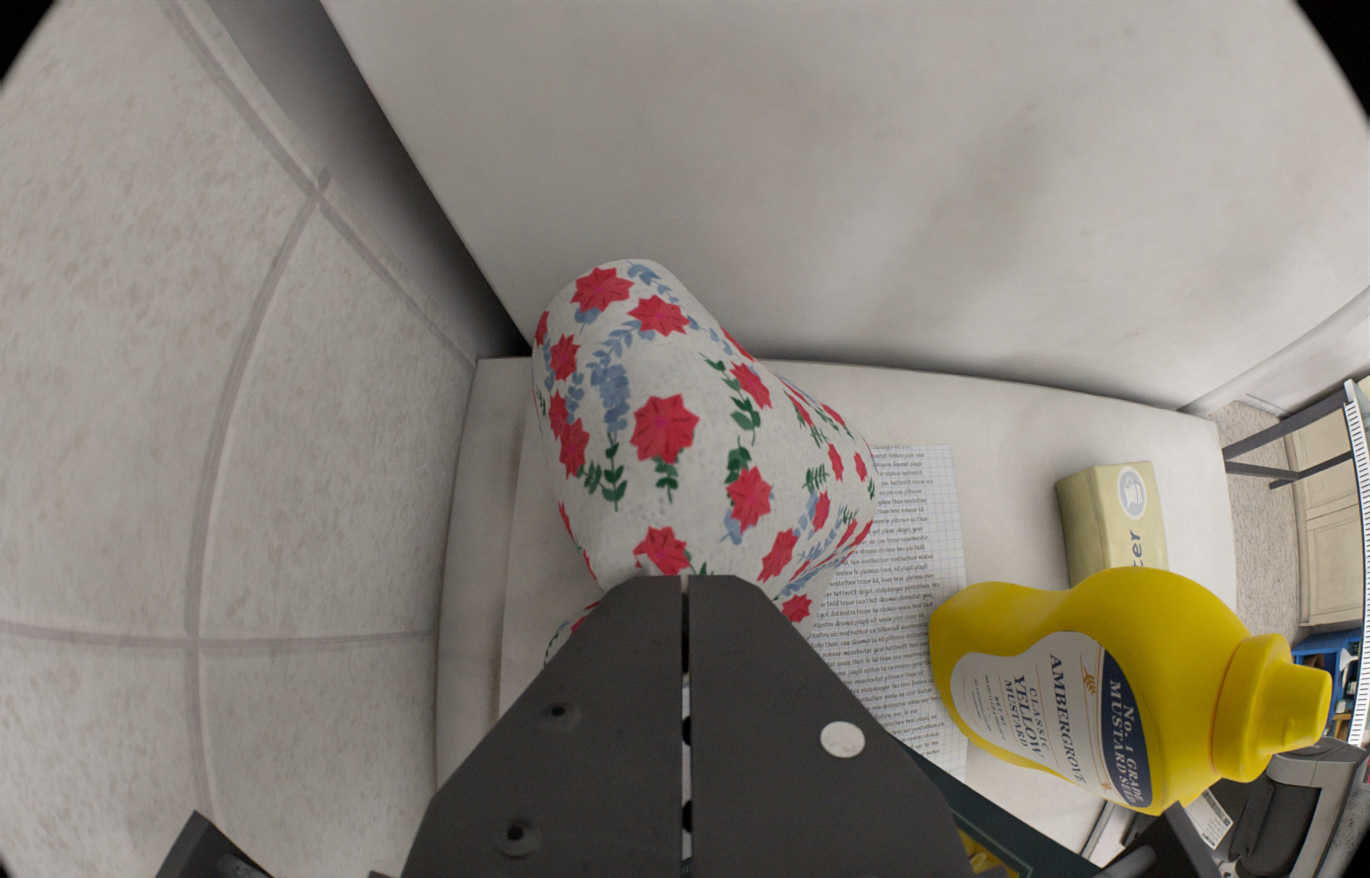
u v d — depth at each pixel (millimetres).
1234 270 100
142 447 65
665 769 55
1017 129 97
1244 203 66
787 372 250
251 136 77
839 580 220
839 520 157
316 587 135
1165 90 53
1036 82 78
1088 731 96
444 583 230
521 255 188
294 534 125
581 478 118
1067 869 56
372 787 148
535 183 147
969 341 226
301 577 127
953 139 110
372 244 152
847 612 216
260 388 107
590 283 126
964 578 216
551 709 64
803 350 260
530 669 217
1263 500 971
